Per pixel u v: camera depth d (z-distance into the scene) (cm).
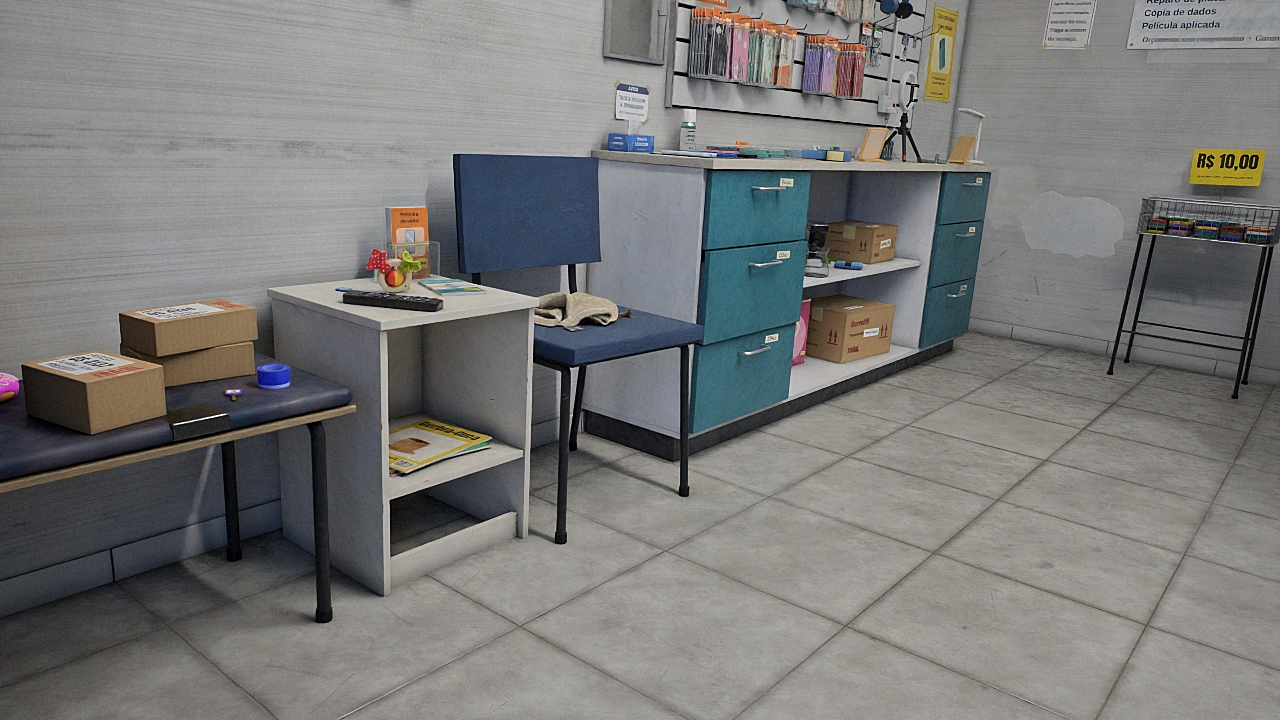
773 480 248.5
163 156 168.2
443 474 183.0
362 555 179.0
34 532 163.9
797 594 186.7
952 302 392.6
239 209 181.5
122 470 173.9
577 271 263.3
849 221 369.7
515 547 200.2
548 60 237.9
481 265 216.1
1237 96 382.6
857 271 327.3
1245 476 273.6
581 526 212.7
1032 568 204.6
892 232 361.4
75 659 150.9
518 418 199.0
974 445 287.9
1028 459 277.7
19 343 156.0
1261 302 380.4
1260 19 373.2
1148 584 200.1
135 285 168.9
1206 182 387.4
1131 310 421.6
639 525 215.1
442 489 221.3
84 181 158.8
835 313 341.4
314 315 176.3
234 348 159.3
